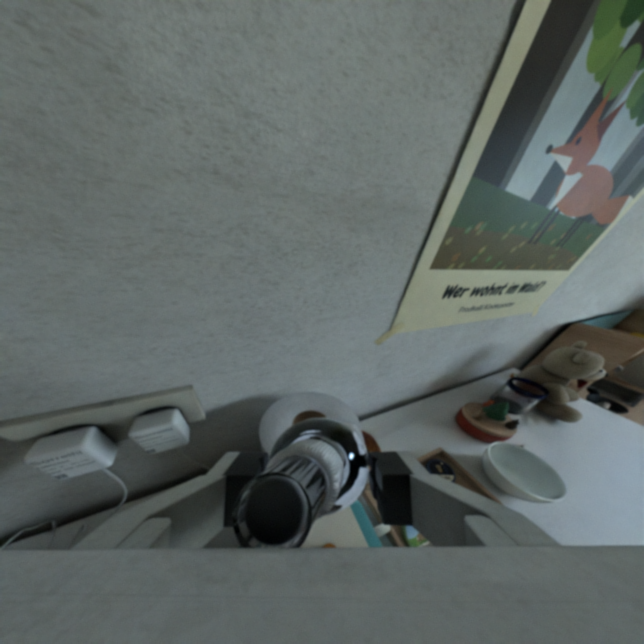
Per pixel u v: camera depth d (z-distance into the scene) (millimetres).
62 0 90
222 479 59
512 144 213
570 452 464
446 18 140
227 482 61
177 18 103
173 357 217
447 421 521
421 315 346
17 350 161
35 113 103
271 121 138
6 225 121
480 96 178
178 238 157
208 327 212
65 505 295
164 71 110
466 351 535
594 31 177
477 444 466
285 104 135
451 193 222
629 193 360
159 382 229
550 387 531
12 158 109
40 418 193
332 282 237
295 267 208
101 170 123
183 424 246
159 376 225
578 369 493
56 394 193
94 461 208
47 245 133
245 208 162
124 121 115
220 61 115
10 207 118
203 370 243
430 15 136
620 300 860
